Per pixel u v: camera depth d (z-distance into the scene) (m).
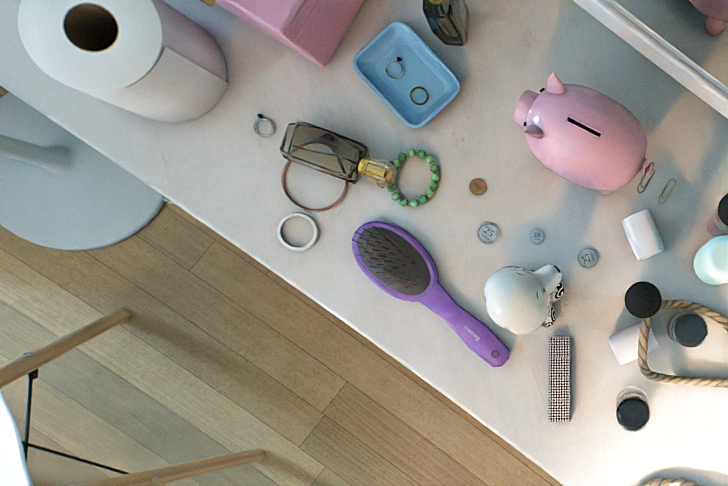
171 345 1.586
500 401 0.784
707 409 0.784
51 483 1.577
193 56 0.741
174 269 1.592
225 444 1.579
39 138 1.561
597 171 0.700
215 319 1.588
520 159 0.794
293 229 0.791
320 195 0.792
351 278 0.789
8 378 1.320
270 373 1.584
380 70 0.792
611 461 0.782
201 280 1.591
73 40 0.702
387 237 0.772
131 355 1.586
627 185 0.792
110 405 1.582
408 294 0.777
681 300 0.774
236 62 0.797
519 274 0.640
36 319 1.589
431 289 0.778
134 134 0.795
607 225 0.791
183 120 0.790
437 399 1.581
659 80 0.796
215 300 1.589
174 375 1.584
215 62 0.776
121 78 0.695
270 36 0.786
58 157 1.526
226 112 0.796
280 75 0.797
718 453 0.782
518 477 1.575
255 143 0.794
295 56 0.798
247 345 1.586
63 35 0.697
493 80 0.797
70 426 1.581
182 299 1.590
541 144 0.703
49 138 1.559
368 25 0.799
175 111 0.766
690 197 0.792
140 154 0.794
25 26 0.697
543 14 0.799
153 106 0.744
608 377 0.785
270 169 0.793
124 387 1.583
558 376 0.775
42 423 1.581
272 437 1.579
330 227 0.791
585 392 0.784
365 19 0.799
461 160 0.794
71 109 0.796
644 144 0.714
